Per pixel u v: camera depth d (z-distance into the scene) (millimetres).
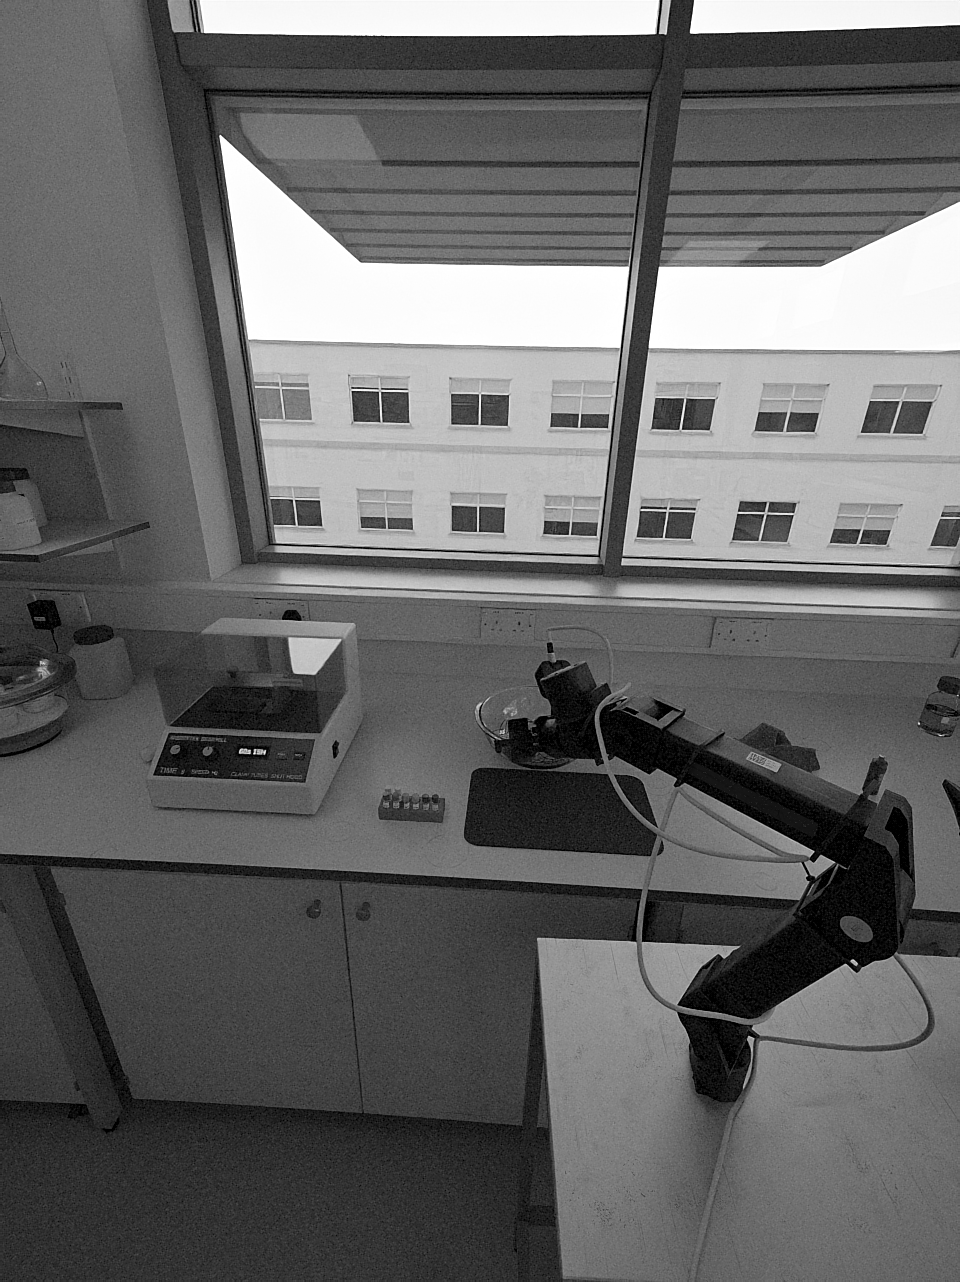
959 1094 677
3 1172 1286
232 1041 1224
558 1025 732
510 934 1052
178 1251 1171
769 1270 537
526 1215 1116
